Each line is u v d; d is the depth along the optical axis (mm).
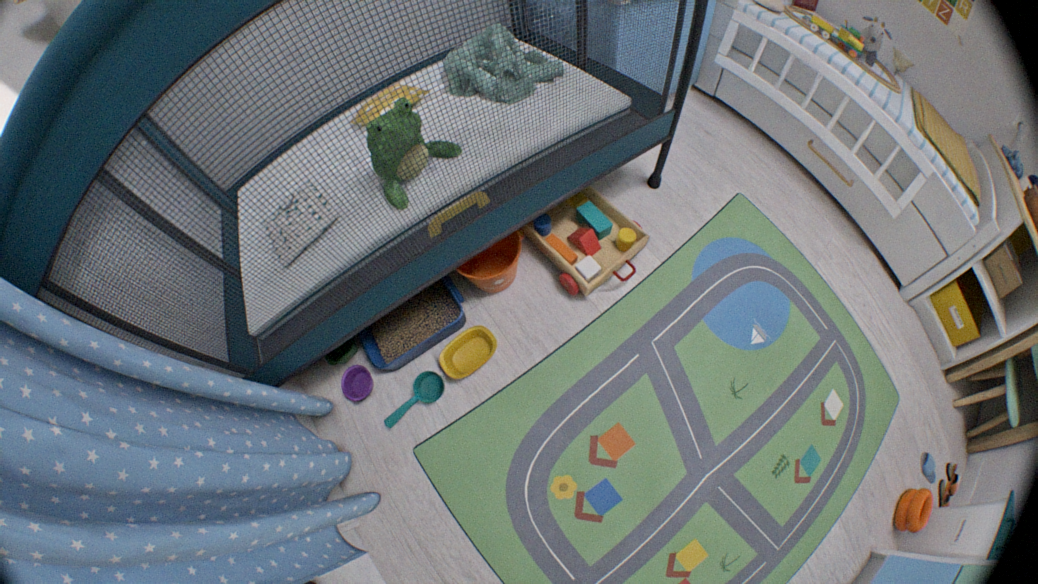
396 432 614
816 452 414
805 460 417
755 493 424
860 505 310
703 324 594
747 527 397
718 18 626
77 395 115
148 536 97
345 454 473
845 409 426
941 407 274
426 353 678
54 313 100
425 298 721
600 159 542
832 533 313
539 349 643
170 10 91
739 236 658
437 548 500
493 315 689
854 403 422
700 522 432
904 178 347
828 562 279
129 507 126
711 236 672
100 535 57
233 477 245
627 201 755
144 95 120
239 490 256
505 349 654
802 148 653
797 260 600
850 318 504
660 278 653
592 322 641
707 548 402
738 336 567
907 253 411
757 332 560
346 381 651
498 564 468
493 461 559
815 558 302
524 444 564
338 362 648
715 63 705
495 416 595
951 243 240
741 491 436
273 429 413
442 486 551
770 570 331
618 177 791
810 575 284
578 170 533
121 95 104
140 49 93
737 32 607
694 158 783
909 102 305
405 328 699
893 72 376
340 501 366
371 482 574
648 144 589
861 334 478
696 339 585
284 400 411
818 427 436
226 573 190
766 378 516
